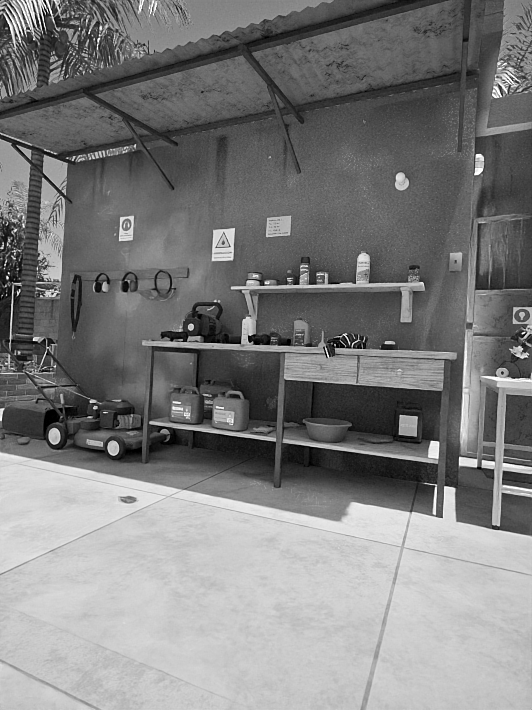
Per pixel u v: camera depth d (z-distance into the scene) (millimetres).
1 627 1154
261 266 3327
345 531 1935
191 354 3563
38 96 2960
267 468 2972
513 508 2386
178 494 2322
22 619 1192
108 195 3979
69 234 4167
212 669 1040
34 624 1173
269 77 2592
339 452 3039
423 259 2849
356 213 3039
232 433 2684
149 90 2885
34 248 7343
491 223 3654
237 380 3384
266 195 3326
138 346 3789
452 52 2452
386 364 2291
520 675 1076
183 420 2895
